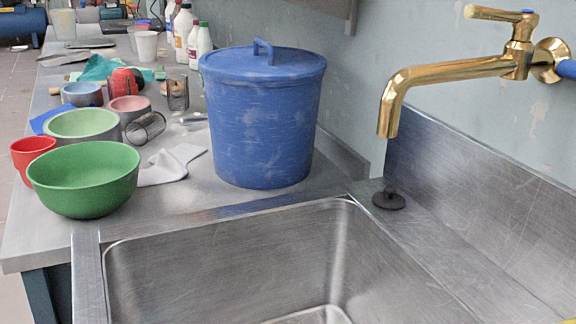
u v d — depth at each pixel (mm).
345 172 1064
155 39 1900
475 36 672
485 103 674
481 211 693
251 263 829
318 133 1164
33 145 970
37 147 975
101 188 806
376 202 825
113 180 812
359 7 940
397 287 741
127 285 745
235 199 951
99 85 1442
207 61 955
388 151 897
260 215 798
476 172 691
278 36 1354
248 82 868
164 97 1520
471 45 682
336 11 940
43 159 894
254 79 861
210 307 830
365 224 811
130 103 1351
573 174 561
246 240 806
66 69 1798
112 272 710
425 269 672
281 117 912
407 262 710
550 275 596
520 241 633
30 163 859
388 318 775
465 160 709
